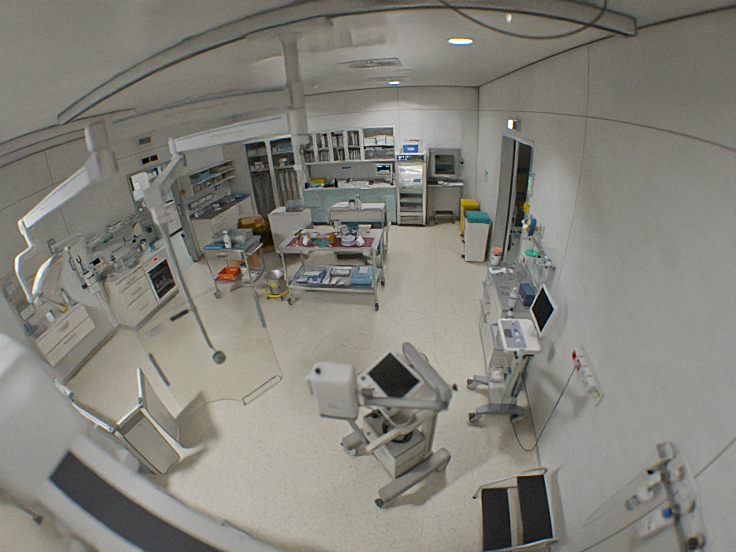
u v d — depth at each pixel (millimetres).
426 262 5163
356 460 2297
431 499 1945
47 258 2716
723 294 573
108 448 542
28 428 347
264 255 5900
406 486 1823
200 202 5814
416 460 1952
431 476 2113
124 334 3897
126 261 4084
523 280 2725
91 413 2575
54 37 482
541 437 2094
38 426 369
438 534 1697
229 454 2341
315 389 1247
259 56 1861
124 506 410
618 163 1232
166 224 1115
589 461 1308
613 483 1019
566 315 1955
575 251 1842
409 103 5796
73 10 411
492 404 2448
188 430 2538
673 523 529
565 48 1507
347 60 2506
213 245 4256
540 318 2014
